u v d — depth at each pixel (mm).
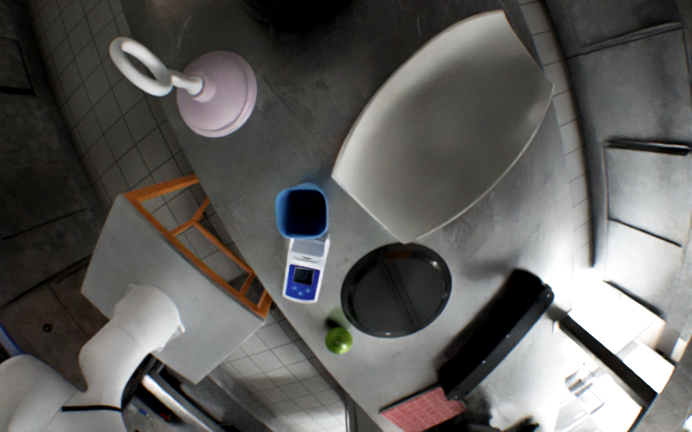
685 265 741
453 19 318
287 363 1654
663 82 599
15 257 589
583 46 895
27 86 751
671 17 433
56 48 865
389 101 319
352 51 330
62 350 654
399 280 435
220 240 1341
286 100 347
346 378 525
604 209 1328
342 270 436
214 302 520
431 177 372
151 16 279
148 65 191
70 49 889
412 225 356
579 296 1702
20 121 690
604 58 833
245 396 1704
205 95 286
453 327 498
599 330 1917
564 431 1513
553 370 610
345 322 472
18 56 683
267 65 328
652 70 623
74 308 795
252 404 1719
